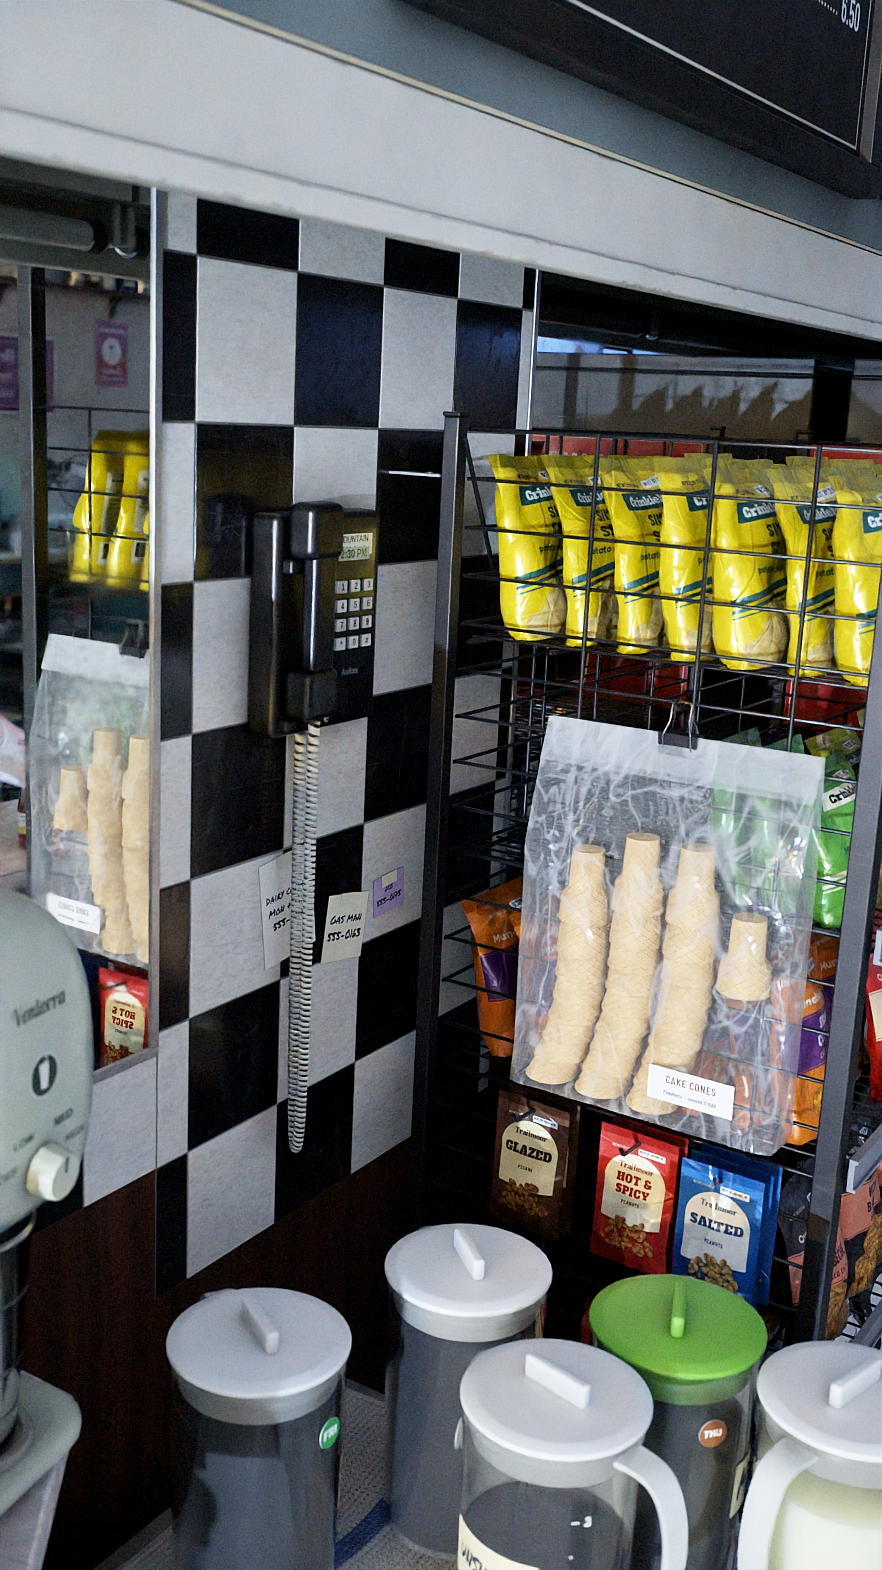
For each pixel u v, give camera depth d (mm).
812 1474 1246
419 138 1135
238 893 1546
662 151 1459
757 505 1530
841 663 1471
